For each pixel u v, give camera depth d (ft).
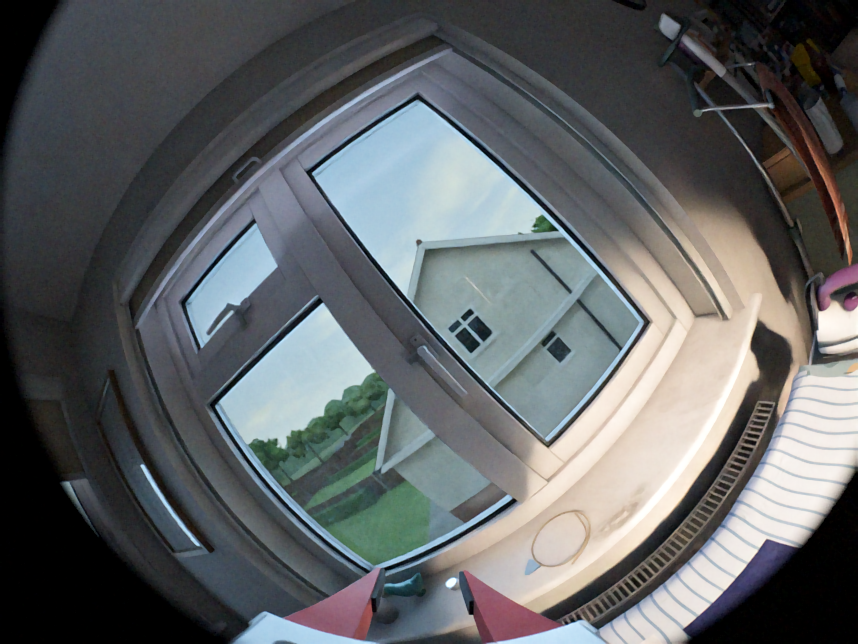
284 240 1.861
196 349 1.536
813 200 0.895
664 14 0.987
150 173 1.345
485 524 1.228
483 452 1.403
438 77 2.347
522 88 1.748
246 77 1.650
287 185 1.943
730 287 1.238
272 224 1.898
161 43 0.829
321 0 1.786
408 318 1.731
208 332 1.428
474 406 1.560
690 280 1.600
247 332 1.566
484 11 1.944
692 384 1.199
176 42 0.960
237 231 1.879
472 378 1.626
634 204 1.735
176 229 1.369
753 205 1.443
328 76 1.679
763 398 0.891
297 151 2.059
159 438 0.708
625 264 1.891
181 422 1.038
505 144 2.181
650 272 1.811
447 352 1.675
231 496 0.902
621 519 0.726
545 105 1.703
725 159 1.570
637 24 2.253
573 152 1.936
